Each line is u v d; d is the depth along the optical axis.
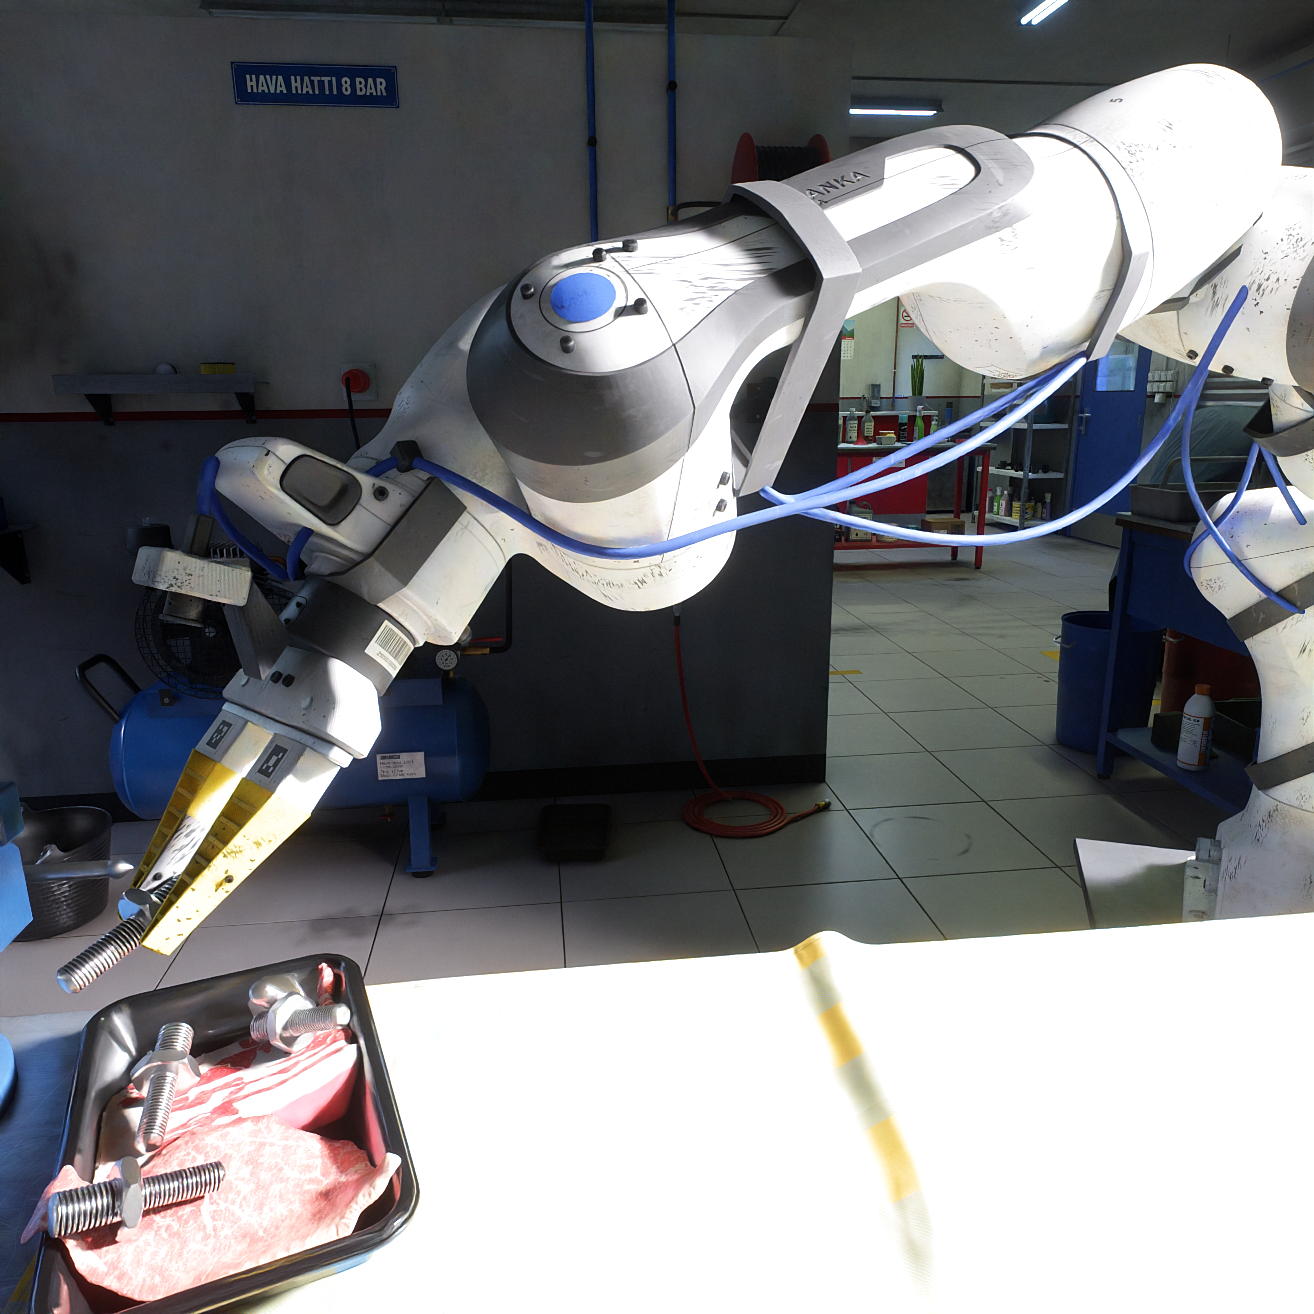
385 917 2.425
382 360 2.745
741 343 0.356
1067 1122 0.479
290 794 0.388
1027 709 3.964
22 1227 0.426
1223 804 2.656
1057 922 2.368
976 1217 0.422
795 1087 0.505
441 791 2.601
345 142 2.596
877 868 2.648
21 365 2.637
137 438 2.719
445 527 0.429
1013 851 2.738
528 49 2.593
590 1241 0.415
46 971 2.210
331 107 2.572
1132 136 0.443
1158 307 0.531
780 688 3.143
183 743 2.473
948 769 3.346
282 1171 0.432
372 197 2.638
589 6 2.550
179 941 0.394
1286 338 0.499
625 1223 0.423
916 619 5.569
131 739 2.463
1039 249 0.416
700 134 2.698
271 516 0.428
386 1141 0.433
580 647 3.027
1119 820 2.928
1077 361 0.468
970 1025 0.554
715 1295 0.389
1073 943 0.635
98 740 2.918
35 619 2.808
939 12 5.403
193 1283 0.377
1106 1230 0.417
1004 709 3.967
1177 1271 0.397
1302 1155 0.457
